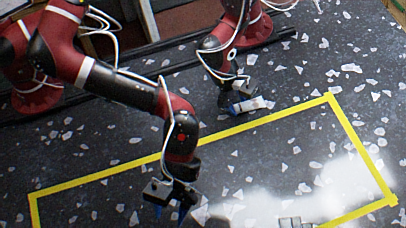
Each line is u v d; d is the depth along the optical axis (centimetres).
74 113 200.2
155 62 220.2
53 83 202.5
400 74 218.4
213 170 185.6
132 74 153.2
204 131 197.1
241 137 195.7
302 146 193.7
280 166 187.6
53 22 144.8
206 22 353.4
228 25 189.1
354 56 224.9
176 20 354.2
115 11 345.0
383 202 178.4
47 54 142.4
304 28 235.8
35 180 178.1
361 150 192.9
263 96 209.4
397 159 190.5
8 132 191.8
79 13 150.4
